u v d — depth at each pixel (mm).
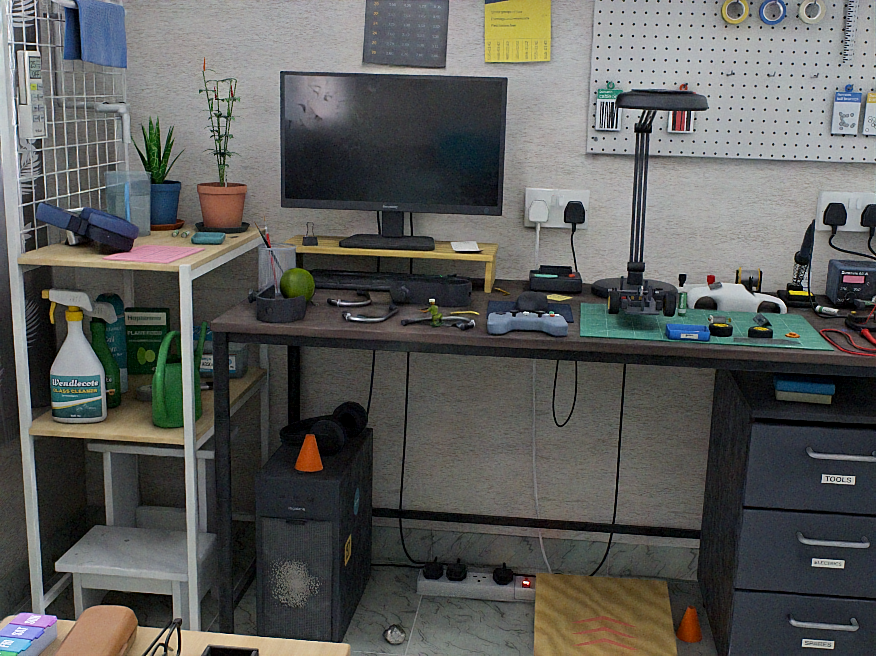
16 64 2160
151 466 2732
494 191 2345
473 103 2306
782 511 2011
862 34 2293
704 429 2553
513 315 1969
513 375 2573
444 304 2165
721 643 2158
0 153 2044
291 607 2228
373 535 2701
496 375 2578
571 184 2454
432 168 2346
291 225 2548
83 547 2260
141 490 2692
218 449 2030
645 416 2561
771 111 2349
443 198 2359
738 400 2115
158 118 2523
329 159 2362
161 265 1978
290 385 2578
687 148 2387
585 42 2379
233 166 2530
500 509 2656
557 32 2381
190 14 2459
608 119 2379
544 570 2668
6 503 2354
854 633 2048
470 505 2662
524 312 1989
